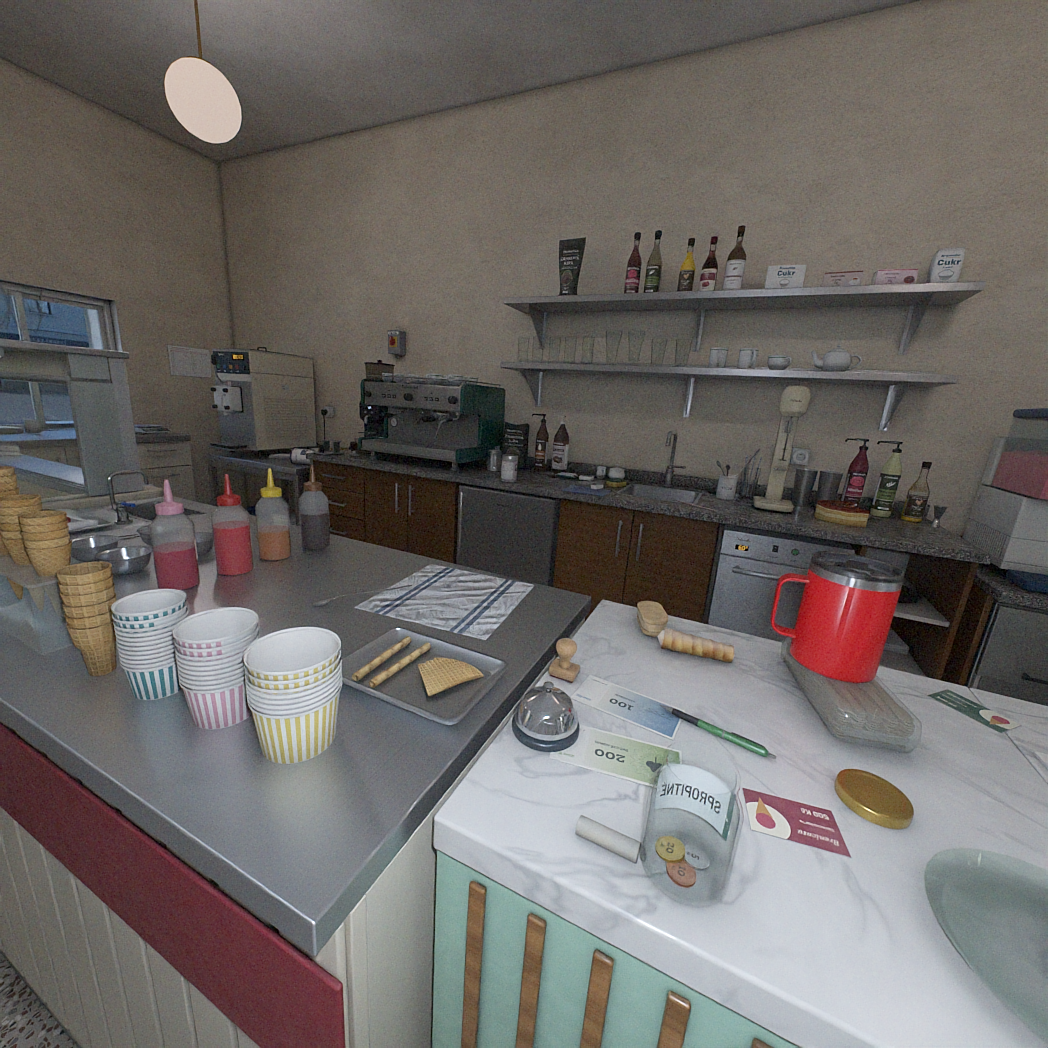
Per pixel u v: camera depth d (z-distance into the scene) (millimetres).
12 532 671
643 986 384
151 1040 652
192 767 480
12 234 2628
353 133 2970
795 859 424
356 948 403
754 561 1897
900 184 1919
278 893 367
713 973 344
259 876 378
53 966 815
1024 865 433
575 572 2249
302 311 3448
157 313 3319
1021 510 1640
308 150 3143
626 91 2274
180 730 529
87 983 734
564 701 556
